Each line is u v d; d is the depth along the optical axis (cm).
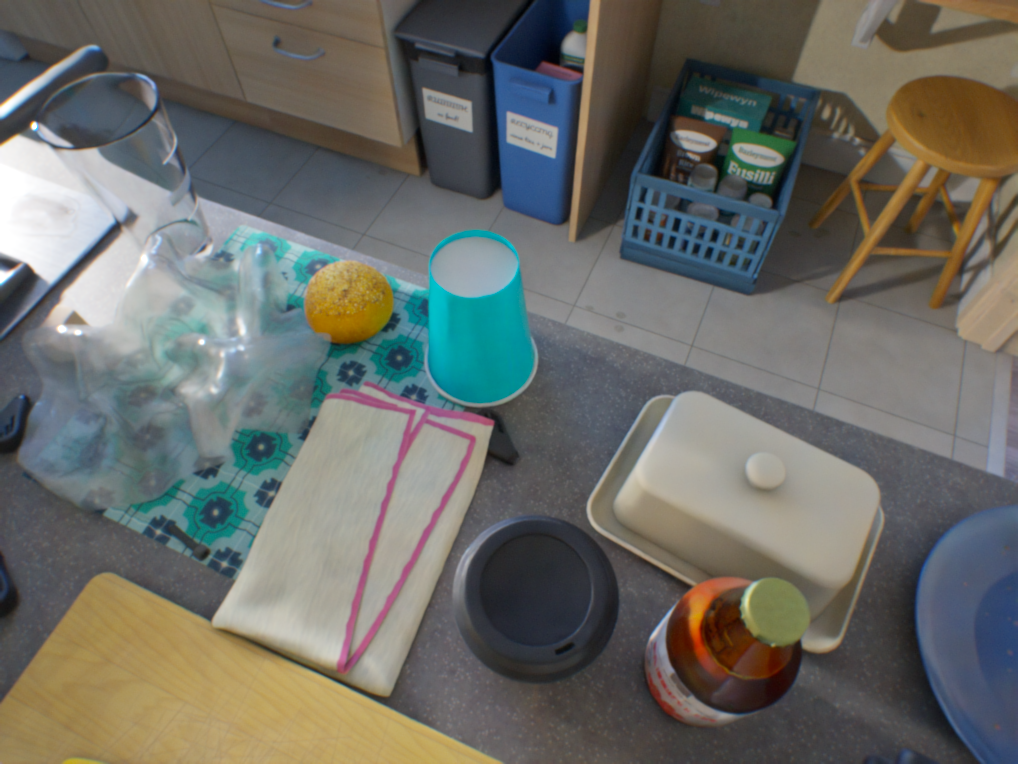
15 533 47.8
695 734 40.9
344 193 194.4
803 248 182.1
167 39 185.2
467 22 157.1
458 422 50.4
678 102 187.7
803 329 168.2
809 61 177.1
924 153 136.5
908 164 186.2
